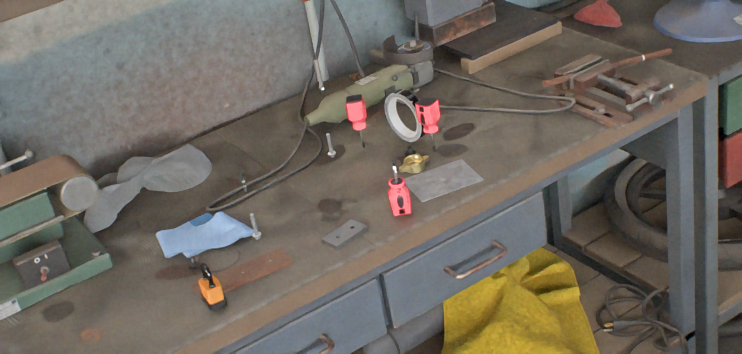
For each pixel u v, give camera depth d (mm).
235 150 2107
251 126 2189
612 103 1975
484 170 1881
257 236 1799
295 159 2033
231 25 2175
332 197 1887
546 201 2889
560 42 2296
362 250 1725
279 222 1843
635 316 2442
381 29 2387
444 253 1853
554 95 2060
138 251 1836
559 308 2506
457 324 2420
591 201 2993
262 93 2272
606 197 2856
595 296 2529
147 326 1641
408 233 1758
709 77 2152
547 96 2050
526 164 1875
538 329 2366
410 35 2438
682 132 2107
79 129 2070
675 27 2348
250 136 2150
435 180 1876
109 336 1635
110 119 2099
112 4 2020
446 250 1853
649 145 2471
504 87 2153
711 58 2223
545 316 2399
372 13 2358
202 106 2203
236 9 2169
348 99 1967
